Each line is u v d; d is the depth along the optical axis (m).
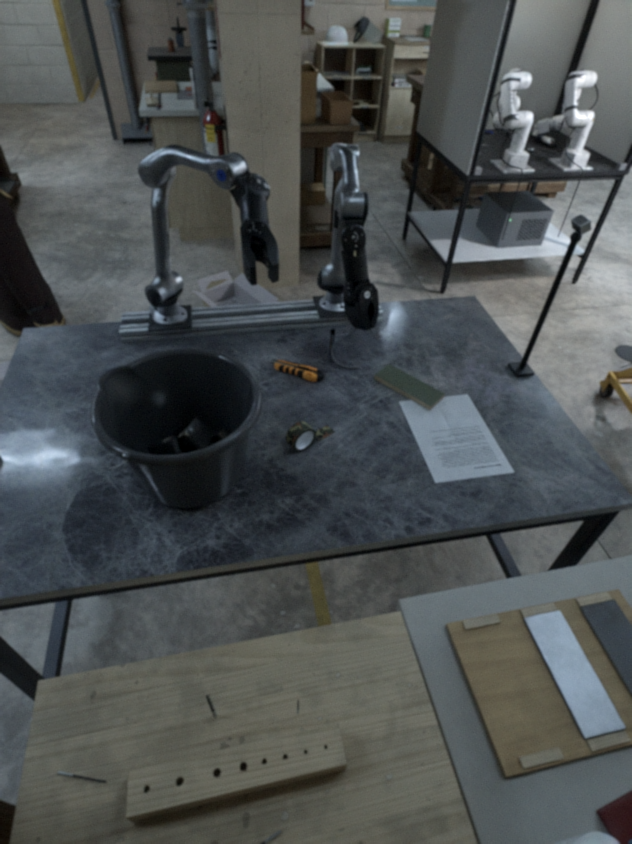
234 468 1.081
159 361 1.136
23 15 5.982
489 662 0.868
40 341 1.548
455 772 0.765
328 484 1.189
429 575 1.934
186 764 0.653
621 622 0.920
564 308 3.381
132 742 0.699
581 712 0.810
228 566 1.037
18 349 1.516
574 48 3.346
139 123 5.472
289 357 1.536
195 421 1.168
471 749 0.784
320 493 1.169
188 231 3.864
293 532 1.091
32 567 1.010
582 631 0.913
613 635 0.902
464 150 2.892
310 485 1.185
